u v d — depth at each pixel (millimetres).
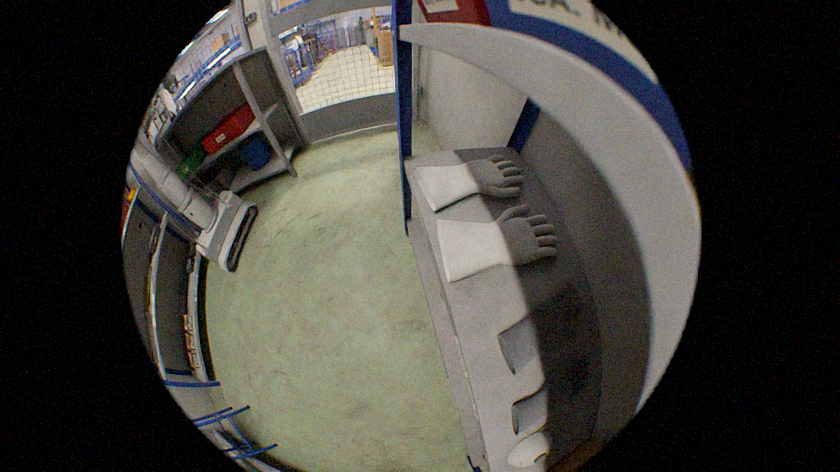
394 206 944
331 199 970
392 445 394
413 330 676
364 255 823
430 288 642
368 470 272
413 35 127
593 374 173
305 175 1070
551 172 383
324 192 995
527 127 406
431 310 605
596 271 273
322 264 800
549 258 327
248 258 796
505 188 383
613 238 218
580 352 217
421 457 349
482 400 207
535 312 259
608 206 223
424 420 475
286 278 759
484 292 302
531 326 245
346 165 1094
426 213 376
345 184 1018
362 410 493
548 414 145
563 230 358
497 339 261
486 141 655
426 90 1095
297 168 1109
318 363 587
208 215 577
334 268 792
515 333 241
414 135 1234
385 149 1158
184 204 379
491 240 317
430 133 1249
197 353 322
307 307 703
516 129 433
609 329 200
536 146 407
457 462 310
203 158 592
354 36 5229
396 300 733
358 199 967
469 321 279
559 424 124
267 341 600
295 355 590
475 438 336
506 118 487
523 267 320
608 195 217
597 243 269
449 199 358
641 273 131
